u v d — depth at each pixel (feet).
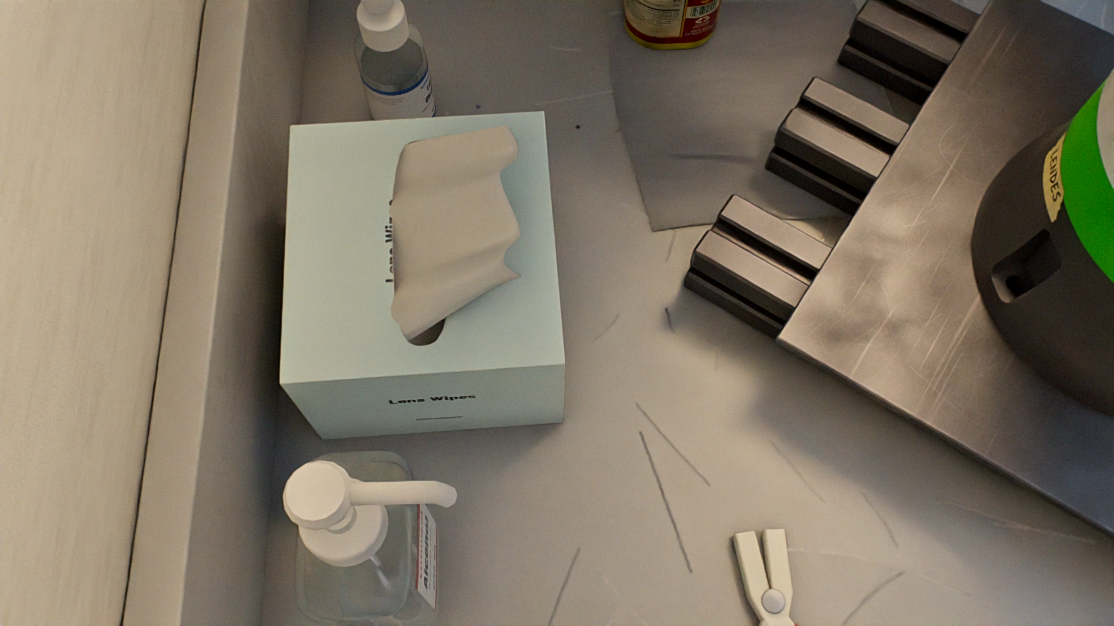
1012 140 1.601
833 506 1.512
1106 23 1.896
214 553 1.241
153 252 1.263
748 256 1.532
